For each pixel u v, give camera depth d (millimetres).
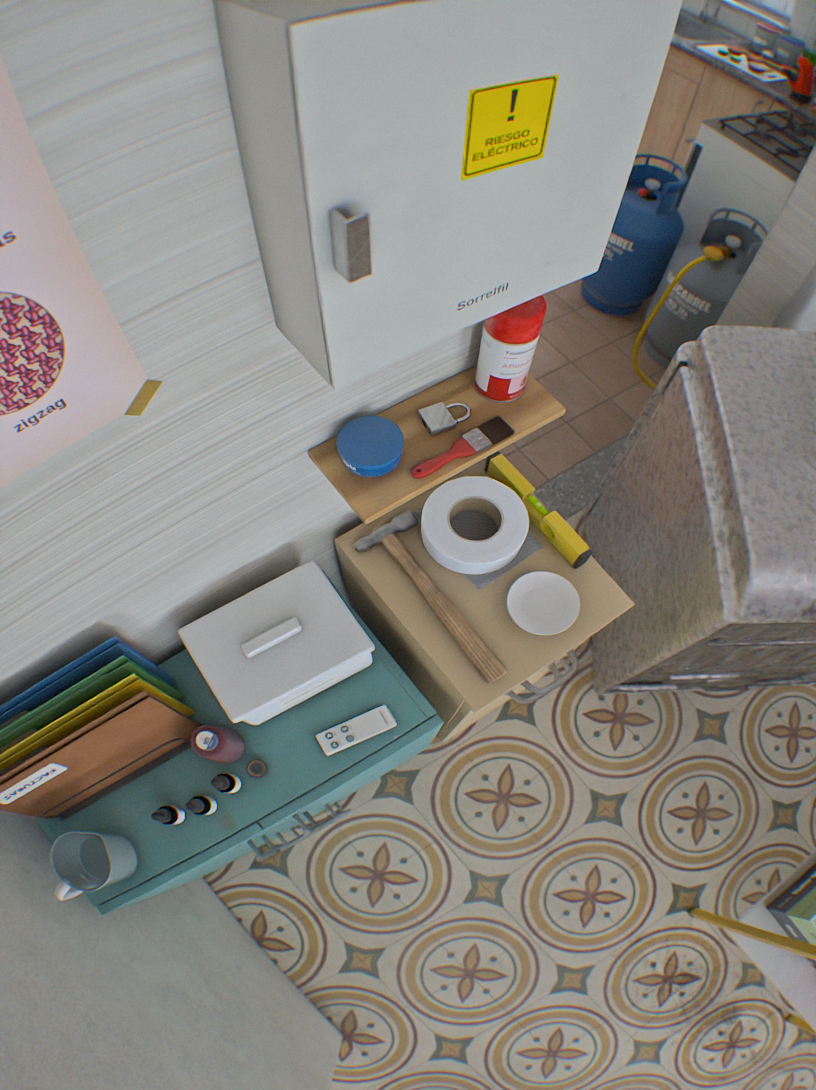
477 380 856
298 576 1016
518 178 447
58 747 812
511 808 1758
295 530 1017
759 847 1711
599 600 1055
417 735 1063
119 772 980
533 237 530
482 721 1851
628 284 2223
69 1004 676
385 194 395
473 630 1012
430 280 509
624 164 494
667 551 1354
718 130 1731
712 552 1132
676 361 1289
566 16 307
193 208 423
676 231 2004
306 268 442
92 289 429
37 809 908
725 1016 1486
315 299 467
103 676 860
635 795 1776
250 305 554
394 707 1078
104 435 580
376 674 1098
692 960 1573
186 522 805
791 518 1045
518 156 423
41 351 447
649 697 1889
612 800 1770
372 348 549
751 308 1621
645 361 2361
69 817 973
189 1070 763
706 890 1662
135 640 999
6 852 868
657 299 2127
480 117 368
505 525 1038
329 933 1599
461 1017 1505
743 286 1592
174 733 985
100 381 517
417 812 1747
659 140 2531
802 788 1781
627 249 2064
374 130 338
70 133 304
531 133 406
